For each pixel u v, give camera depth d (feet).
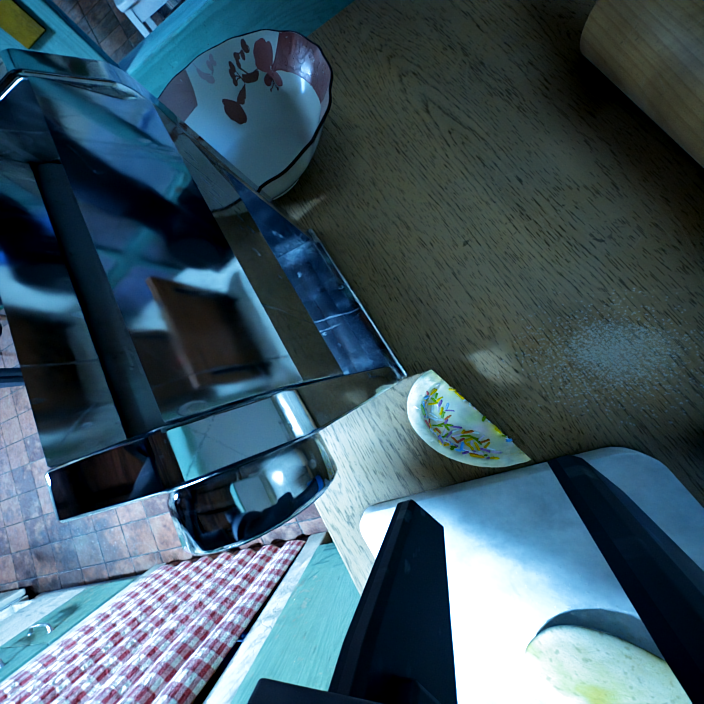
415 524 0.283
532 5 0.562
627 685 0.382
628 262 0.482
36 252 0.265
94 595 3.985
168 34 1.002
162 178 0.248
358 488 0.600
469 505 0.499
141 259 0.206
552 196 0.526
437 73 0.613
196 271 0.219
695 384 0.443
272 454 0.194
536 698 0.449
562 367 0.501
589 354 0.490
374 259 0.627
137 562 4.533
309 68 0.556
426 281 0.587
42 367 0.223
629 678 0.382
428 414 0.512
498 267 0.546
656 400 0.457
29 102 0.262
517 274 0.534
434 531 0.293
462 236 0.571
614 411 0.473
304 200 0.696
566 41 0.538
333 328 0.616
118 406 0.241
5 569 5.608
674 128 0.433
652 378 0.460
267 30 0.558
